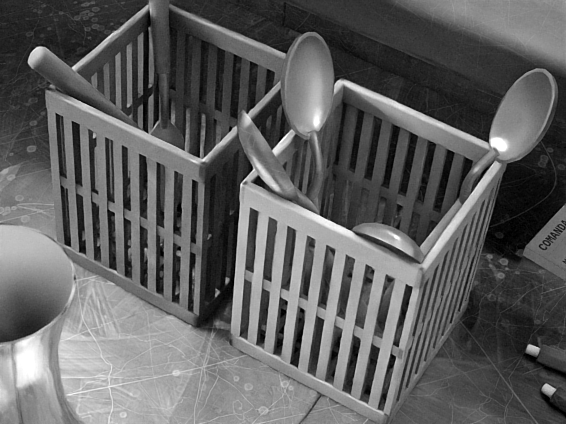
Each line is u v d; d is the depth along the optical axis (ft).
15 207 2.663
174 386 2.370
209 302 2.467
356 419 2.347
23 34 3.076
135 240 2.402
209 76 2.521
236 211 2.383
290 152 2.239
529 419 2.373
